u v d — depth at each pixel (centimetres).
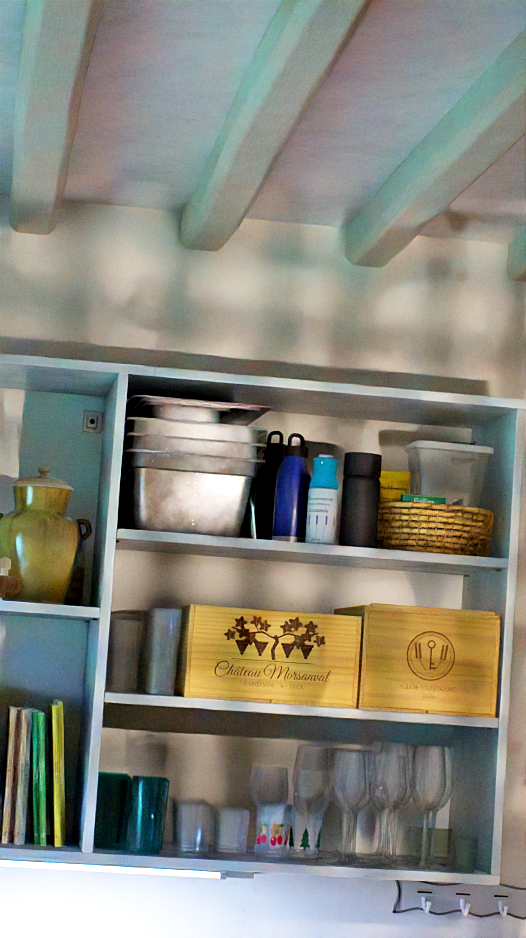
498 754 385.9
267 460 406.4
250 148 341.2
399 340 427.5
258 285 424.2
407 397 389.6
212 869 376.2
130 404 396.3
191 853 386.7
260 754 415.4
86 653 409.5
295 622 383.7
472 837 399.2
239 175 359.6
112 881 408.8
